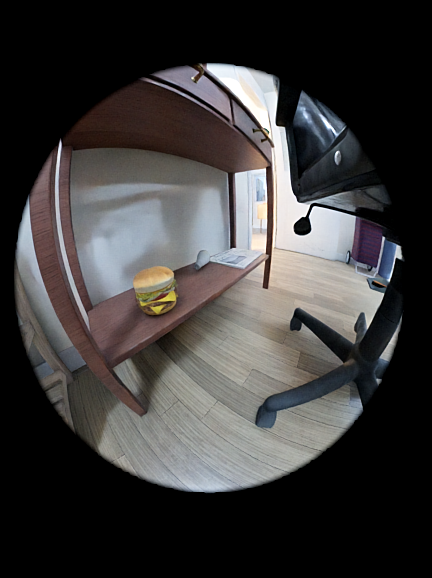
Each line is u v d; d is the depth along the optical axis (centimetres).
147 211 44.2
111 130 17.1
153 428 19.9
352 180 7.8
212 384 32.2
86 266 31.5
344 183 9.6
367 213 15.4
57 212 20.1
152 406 25.3
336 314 49.0
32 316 15.1
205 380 33.5
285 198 146.3
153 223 47.4
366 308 45.3
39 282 18.8
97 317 27.6
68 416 11.1
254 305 65.2
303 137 20.2
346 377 16.6
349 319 43.3
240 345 44.4
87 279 32.4
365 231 73.7
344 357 23.0
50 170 5.2
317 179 14.2
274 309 60.7
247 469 11.2
